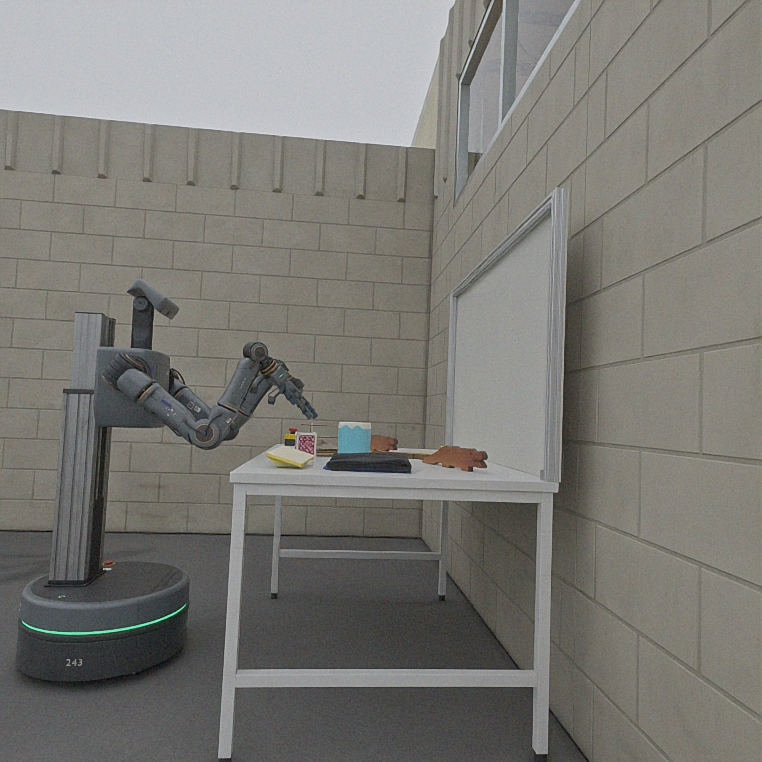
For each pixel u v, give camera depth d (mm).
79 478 1900
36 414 3805
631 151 1373
